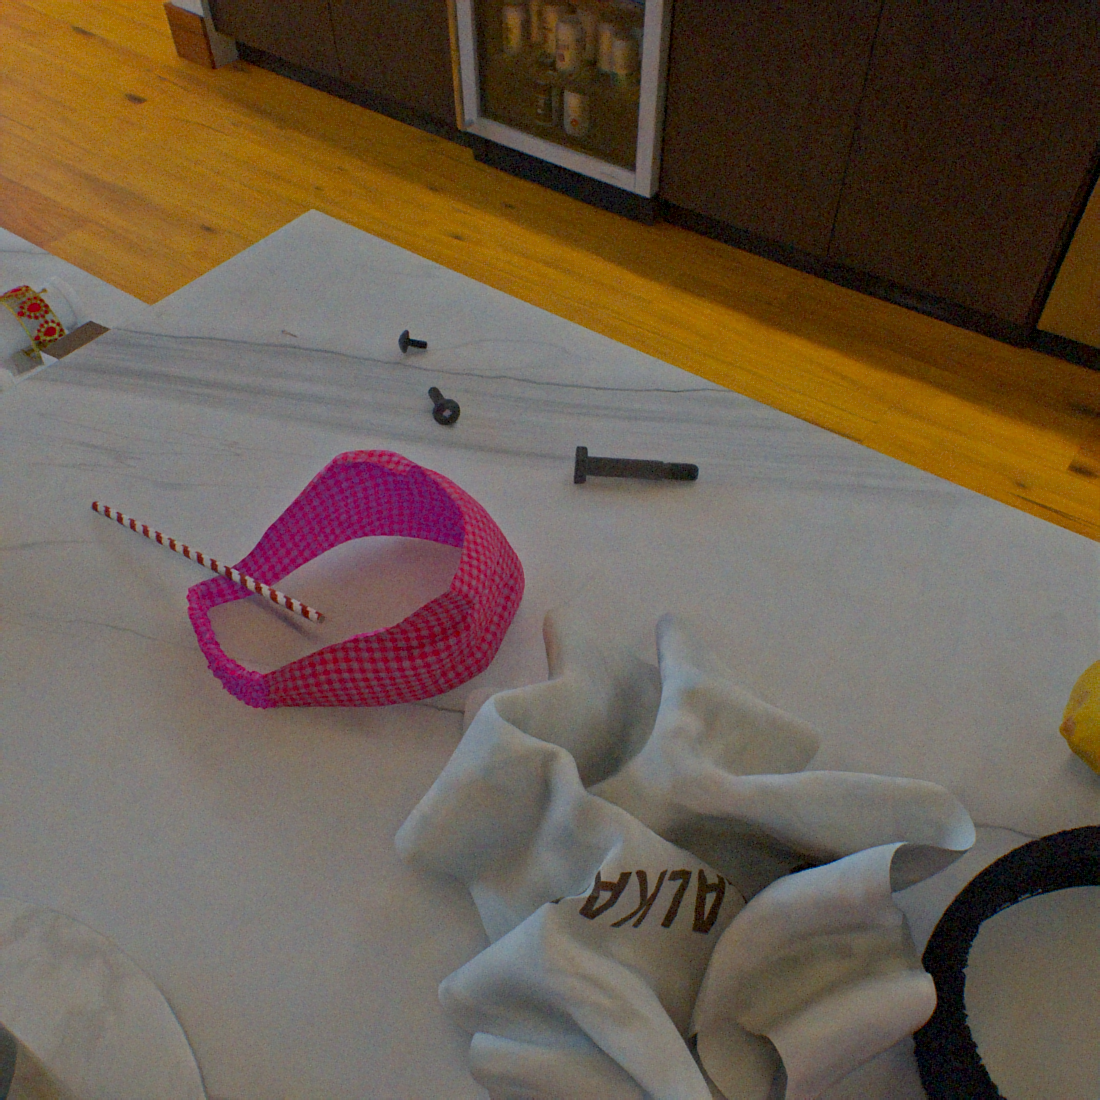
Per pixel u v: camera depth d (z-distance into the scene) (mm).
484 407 731
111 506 669
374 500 637
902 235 2422
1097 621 605
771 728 493
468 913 493
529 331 788
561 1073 405
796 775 450
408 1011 465
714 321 2580
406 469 601
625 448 703
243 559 612
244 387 746
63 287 1072
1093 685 515
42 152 3107
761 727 491
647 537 649
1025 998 469
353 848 515
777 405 2372
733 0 2333
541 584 625
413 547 645
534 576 629
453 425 719
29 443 708
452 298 816
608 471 672
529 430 715
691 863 450
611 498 672
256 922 492
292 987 472
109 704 571
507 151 2980
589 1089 403
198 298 816
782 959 439
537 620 607
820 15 2243
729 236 2777
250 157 3103
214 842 518
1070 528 2117
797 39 2300
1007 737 555
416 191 2983
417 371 758
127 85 3383
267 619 609
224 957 481
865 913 412
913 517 659
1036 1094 445
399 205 2935
